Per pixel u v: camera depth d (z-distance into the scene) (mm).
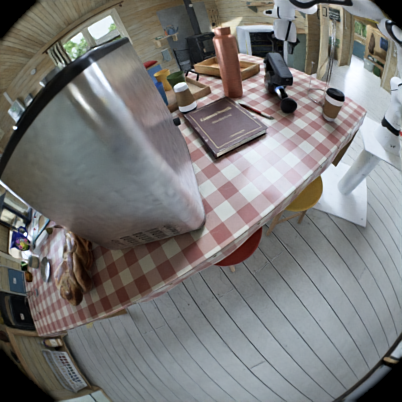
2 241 1551
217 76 640
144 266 322
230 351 677
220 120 441
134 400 407
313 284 762
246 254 561
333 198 953
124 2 935
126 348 761
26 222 522
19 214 464
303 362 487
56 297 317
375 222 765
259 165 370
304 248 885
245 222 319
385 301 439
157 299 942
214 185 374
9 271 706
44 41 594
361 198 876
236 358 640
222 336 745
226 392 476
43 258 390
